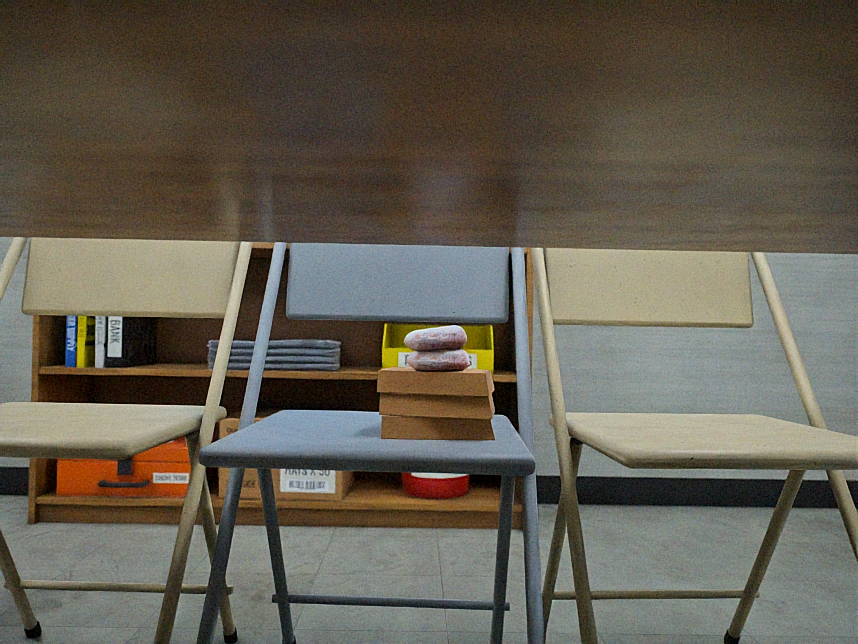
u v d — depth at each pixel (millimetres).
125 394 2319
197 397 2322
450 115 301
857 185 423
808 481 2355
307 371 2028
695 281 1259
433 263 1198
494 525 2030
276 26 215
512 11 202
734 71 245
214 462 784
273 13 206
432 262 1199
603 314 1237
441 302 1186
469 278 1191
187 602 1450
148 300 1231
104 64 249
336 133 332
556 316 1230
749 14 201
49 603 1431
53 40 229
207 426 1044
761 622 1403
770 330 2358
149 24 215
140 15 209
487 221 587
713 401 2353
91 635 1288
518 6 199
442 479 2061
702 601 1508
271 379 2326
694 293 1255
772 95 268
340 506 2005
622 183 430
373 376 2010
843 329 2362
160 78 262
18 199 525
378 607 1443
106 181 453
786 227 589
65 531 1930
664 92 267
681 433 968
